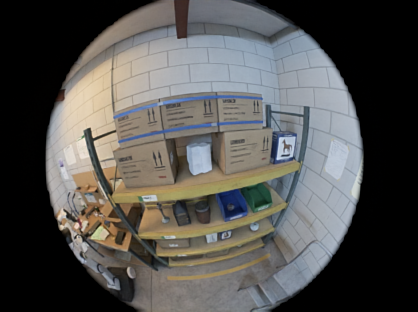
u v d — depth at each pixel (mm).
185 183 671
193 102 533
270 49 781
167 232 794
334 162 473
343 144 355
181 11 289
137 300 449
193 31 653
